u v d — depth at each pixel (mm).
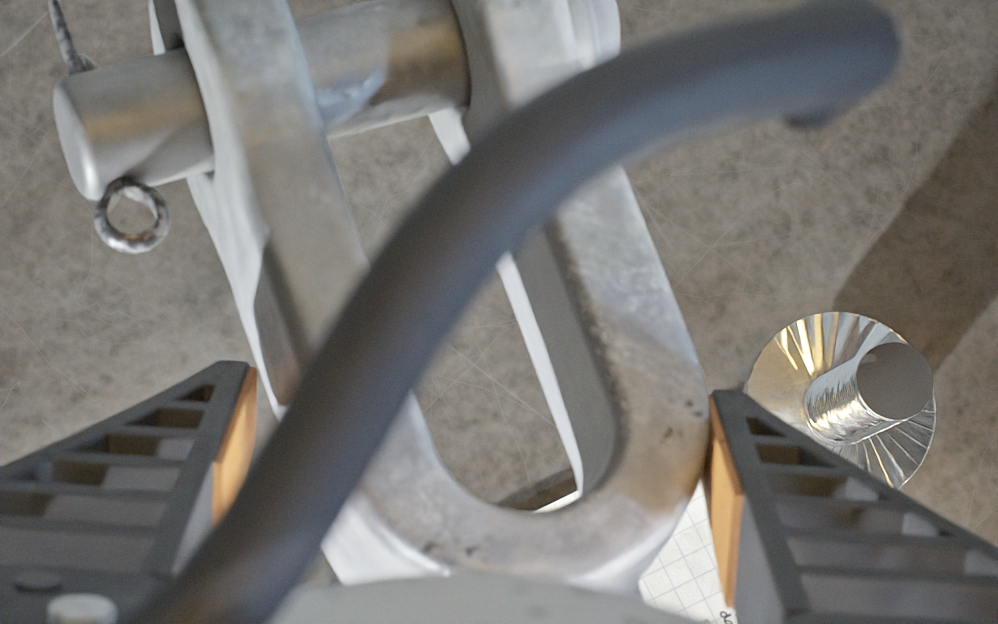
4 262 626
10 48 633
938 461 642
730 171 647
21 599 256
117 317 627
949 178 652
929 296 647
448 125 392
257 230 355
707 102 159
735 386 640
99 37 636
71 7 636
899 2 657
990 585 292
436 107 382
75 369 625
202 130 369
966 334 647
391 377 152
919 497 640
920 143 653
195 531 302
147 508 304
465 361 634
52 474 317
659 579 629
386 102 377
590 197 362
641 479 349
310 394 152
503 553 343
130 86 368
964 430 644
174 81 369
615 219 361
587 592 188
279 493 152
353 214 636
